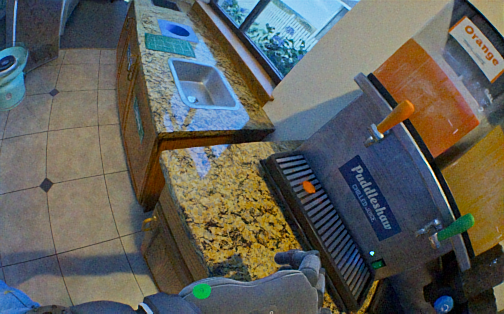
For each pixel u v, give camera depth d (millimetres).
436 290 320
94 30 1360
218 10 1280
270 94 937
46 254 512
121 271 769
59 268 535
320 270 190
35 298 346
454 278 294
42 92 776
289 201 395
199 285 110
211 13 1215
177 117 612
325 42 723
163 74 673
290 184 401
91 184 875
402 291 476
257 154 470
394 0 490
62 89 920
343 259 377
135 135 819
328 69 742
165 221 440
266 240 352
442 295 306
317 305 136
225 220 324
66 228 661
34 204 560
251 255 316
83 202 796
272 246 353
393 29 534
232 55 1066
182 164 328
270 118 974
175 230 381
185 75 873
